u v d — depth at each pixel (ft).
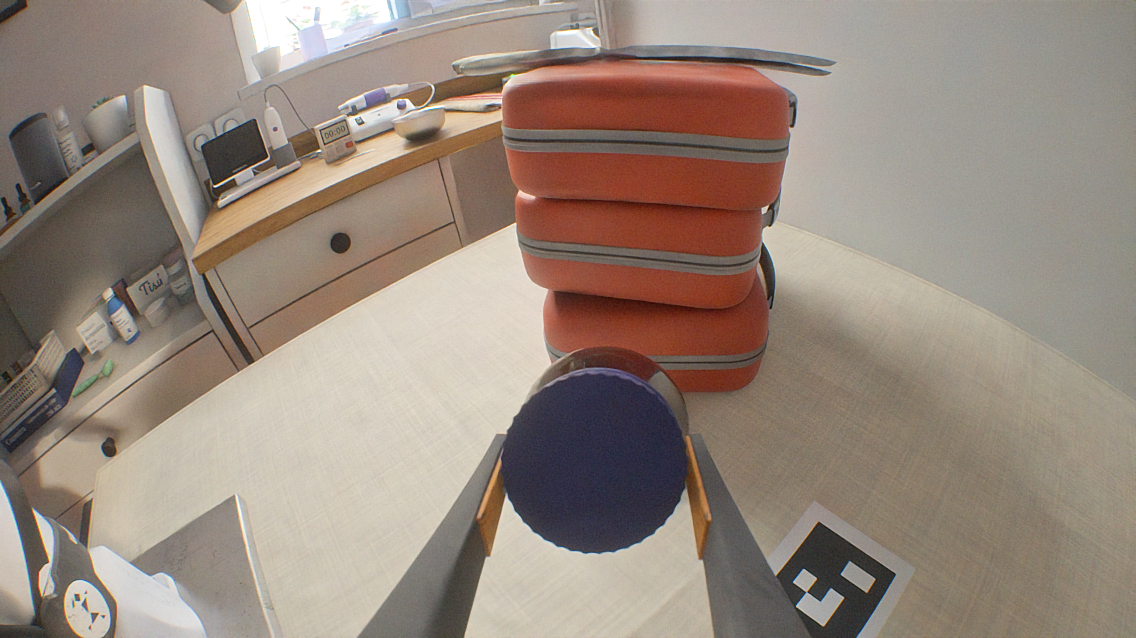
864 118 1.329
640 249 0.977
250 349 2.123
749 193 0.800
